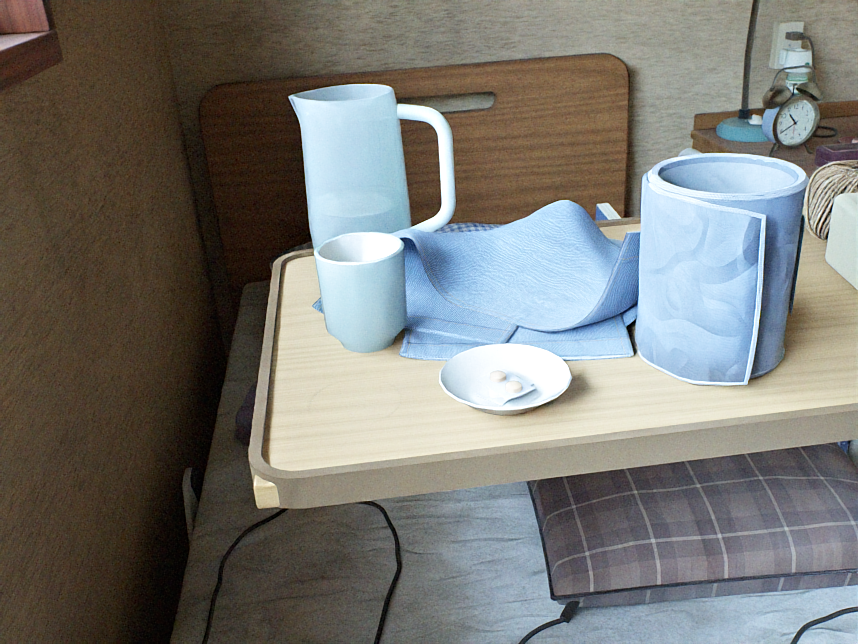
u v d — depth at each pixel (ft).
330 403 1.925
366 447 1.754
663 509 2.918
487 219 5.961
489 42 5.666
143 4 4.828
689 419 1.776
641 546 2.807
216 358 5.990
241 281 5.930
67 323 3.001
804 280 2.388
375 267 2.008
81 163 3.360
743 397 1.843
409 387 1.970
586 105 5.699
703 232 1.742
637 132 6.064
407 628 2.866
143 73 4.639
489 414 1.842
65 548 2.754
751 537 2.815
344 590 3.056
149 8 4.982
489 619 2.882
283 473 1.659
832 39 5.951
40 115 2.953
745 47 5.898
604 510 2.959
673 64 5.886
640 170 6.190
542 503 3.126
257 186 5.656
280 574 3.152
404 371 2.042
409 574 3.106
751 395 1.848
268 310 2.382
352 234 2.187
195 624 2.940
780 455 3.127
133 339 3.851
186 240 5.353
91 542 3.006
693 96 6.002
